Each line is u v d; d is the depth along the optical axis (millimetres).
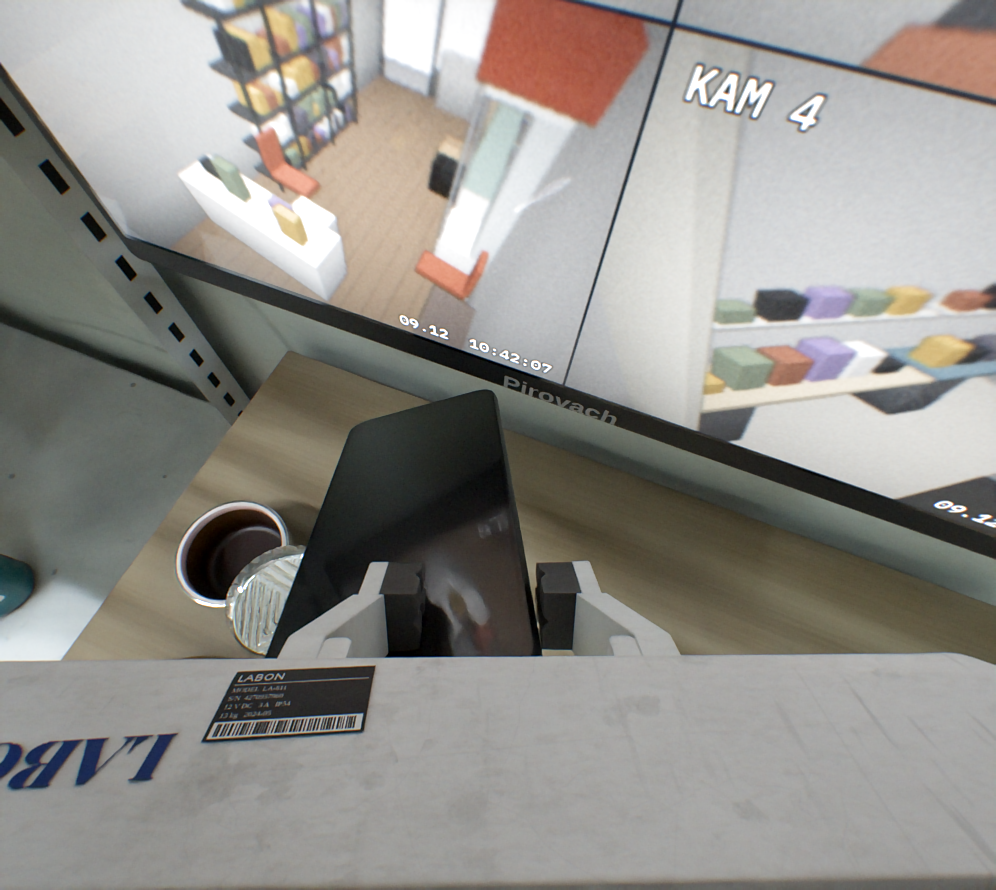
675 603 365
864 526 380
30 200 430
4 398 642
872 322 123
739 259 122
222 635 342
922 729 79
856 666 91
